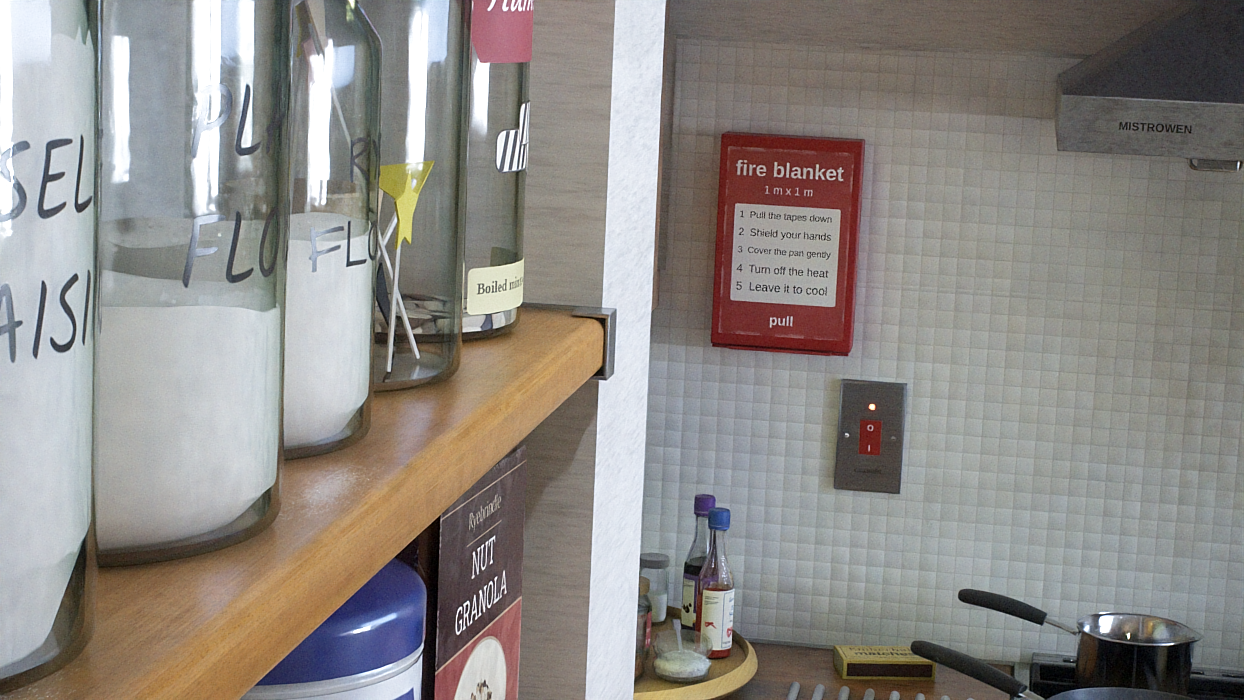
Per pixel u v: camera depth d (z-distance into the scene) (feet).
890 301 10.307
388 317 3.692
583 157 4.236
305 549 2.545
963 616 10.467
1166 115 8.407
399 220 3.402
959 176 10.177
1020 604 9.887
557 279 4.278
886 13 10.133
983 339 10.267
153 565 2.447
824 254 10.154
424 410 3.313
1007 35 10.066
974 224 10.198
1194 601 10.293
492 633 4.060
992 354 10.271
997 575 10.415
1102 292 10.156
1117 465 10.257
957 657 9.401
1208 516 10.227
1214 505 10.217
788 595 10.581
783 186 10.138
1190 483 10.218
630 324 4.600
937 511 10.415
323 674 3.228
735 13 10.236
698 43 10.271
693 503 10.587
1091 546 10.329
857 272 10.311
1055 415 10.268
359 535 2.692
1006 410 10.298
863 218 10.271
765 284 10.215
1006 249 10.192
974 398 10.312
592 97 4.217
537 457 4.335
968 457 10.356
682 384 10.512
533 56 4.223
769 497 10.527
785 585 10.576
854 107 10.205
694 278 10.431
